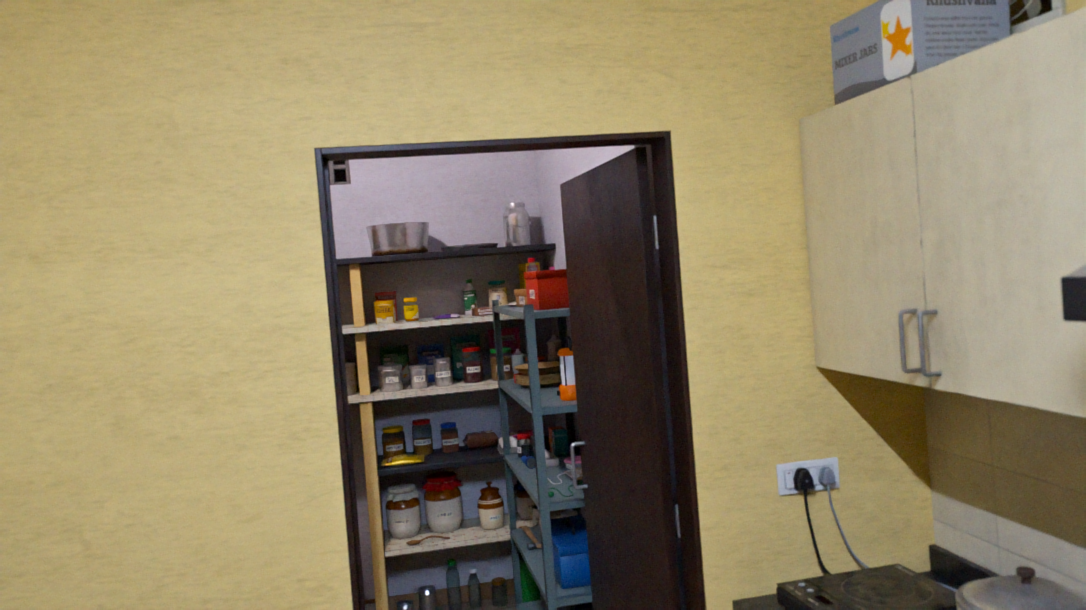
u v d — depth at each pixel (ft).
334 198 14.812
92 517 6.482
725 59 7.350
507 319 14.129
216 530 6.643
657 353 7.720
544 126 7.070
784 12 7.442
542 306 10.978
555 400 11.269
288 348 6.722
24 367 6.384
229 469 6.654
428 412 15.155
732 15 7.356
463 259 15.232
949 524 7.543
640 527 8.423
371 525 13.805
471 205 15.245
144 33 6.503
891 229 6.236
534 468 12.765
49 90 6.390
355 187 14.874
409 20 6.859
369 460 13.785
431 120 6.901
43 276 6.398
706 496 7.370
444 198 15.157
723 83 7.349
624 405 8.600
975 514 7.196
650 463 7.967
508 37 7.006
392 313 14.013
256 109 6.656
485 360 15.328
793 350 7.500
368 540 14.995
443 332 15.184
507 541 15.444
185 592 6.609
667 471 7.752
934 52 6.054
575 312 10.181
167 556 6.582
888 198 6.242
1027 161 4.913
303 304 6.738
